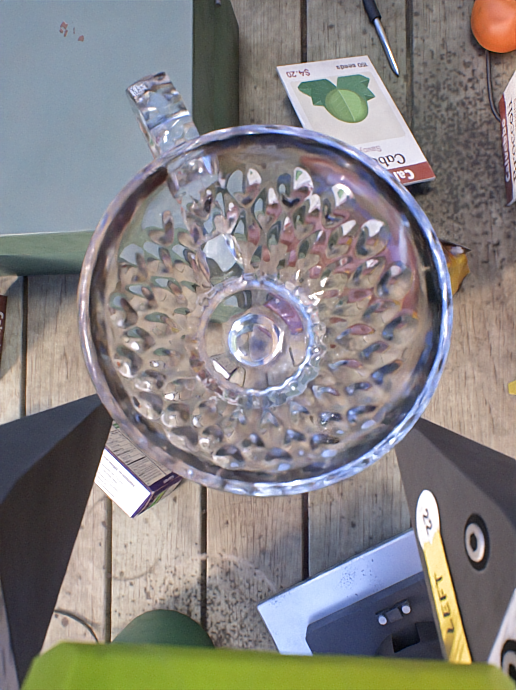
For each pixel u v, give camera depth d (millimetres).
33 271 457
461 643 82
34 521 79
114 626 452
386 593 391
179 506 445
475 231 408
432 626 372
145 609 448
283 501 429
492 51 411
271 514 430
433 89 417
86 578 459
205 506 456
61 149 317
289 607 414
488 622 75
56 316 474
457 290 402
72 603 460
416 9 422
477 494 81
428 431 109
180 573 443
